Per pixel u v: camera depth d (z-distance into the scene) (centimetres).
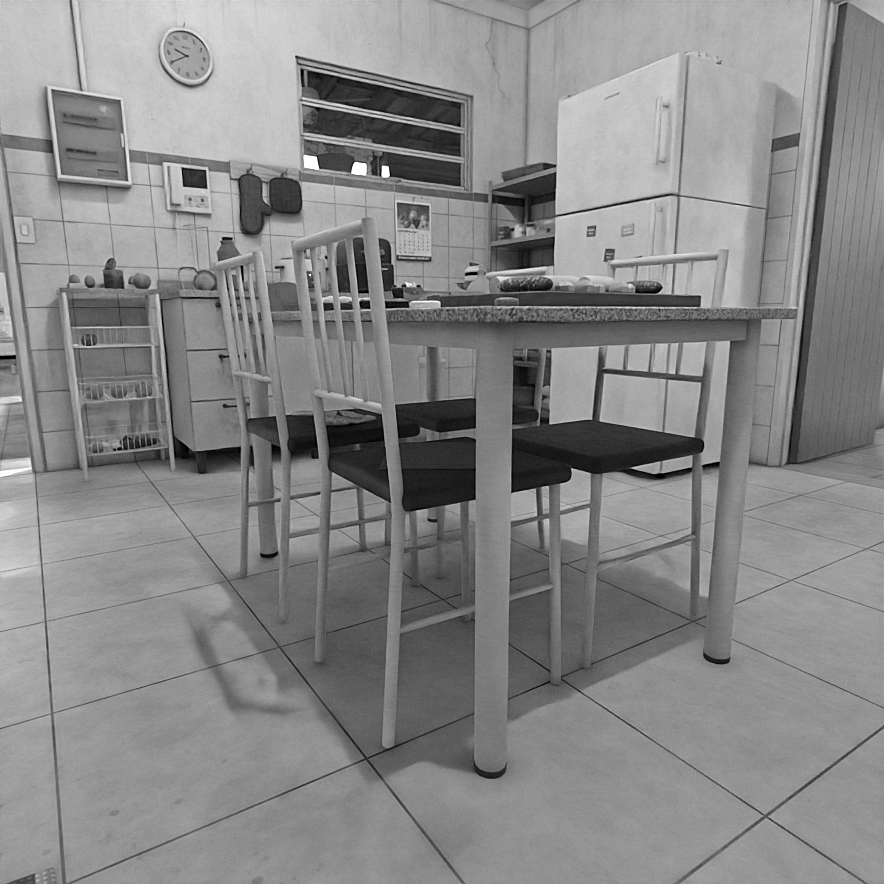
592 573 132.3
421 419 180.3
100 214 307.6
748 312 114.2
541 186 409.9
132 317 322.6
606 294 105.8
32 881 84.7
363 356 104.5
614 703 123.9
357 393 341.4
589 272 303.7
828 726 116.6
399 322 112.1
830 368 323.8
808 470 307.5
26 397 303.9
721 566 133.6
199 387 296.3
